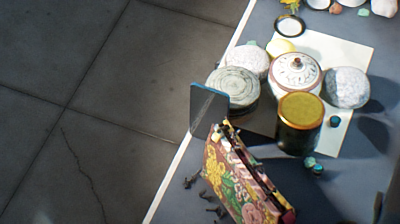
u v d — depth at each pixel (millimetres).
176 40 2681
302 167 1707
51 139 2455
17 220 2283
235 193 1590
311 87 1732
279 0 2009
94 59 2645
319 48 1908
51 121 2497
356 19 1960
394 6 1933
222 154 1603
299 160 1718
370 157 1714
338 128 1764
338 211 1636
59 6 2795
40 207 2308
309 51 1904
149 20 2740
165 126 2470
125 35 2703
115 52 2659
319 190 1670
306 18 1969
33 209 2305
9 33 2727
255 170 1536
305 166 1703
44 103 2541
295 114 1663
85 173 2375
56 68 2626
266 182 1539
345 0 1976
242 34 1945
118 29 2720
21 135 2468
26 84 2590
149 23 2732
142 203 2305
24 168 2393
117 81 2584
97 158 2407
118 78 2592
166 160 2393
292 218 1477
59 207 2306
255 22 1967
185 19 2737
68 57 2653
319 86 1761
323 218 1628
